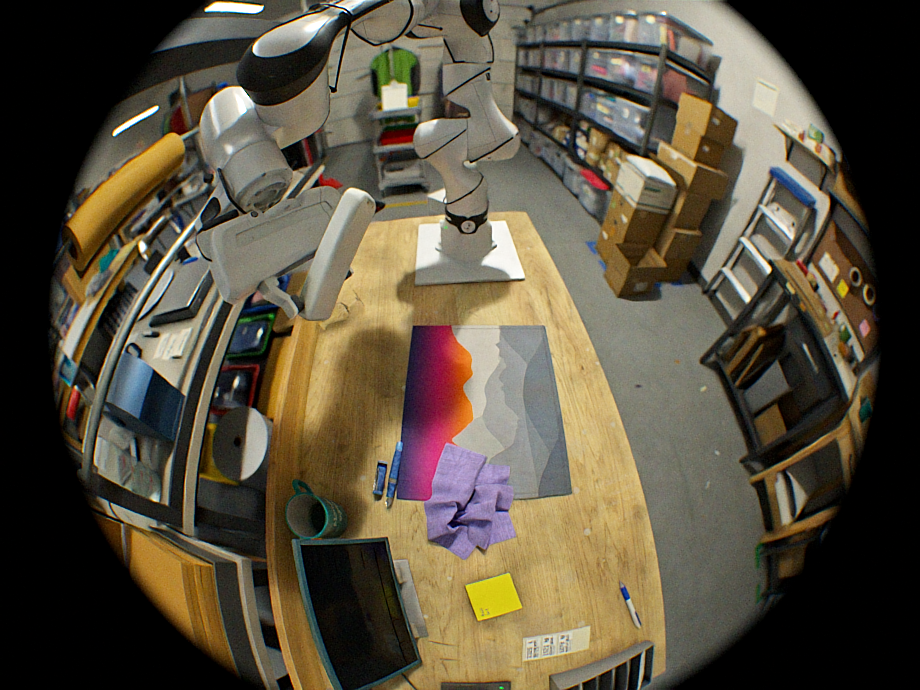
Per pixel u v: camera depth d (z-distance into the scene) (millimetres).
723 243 1631
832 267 589
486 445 510
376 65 2331
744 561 636
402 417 545
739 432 1176
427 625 294
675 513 970
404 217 2482
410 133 2546
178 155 388
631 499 426
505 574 355
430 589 342
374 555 333
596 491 445
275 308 1493
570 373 606
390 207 2615
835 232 500
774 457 995
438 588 343
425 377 599
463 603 325
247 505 821
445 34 364
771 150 841
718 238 1676
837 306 588
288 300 250
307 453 485
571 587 332
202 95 1351
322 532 321
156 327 553
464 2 268
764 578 464
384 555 349
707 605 550
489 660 243
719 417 1264
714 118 966
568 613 298
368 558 319
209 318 573
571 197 2819
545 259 847
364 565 304
